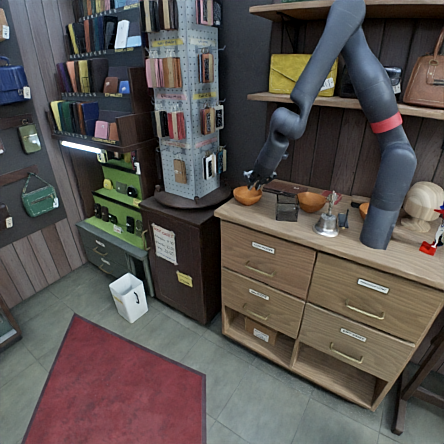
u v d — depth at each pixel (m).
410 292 0.778
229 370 1.381
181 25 0.963
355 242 0.878
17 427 1.102
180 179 1.250
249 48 1.161
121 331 1.593
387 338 0.890
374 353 0.947
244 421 1.161
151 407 1.210
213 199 1.329
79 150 1.767
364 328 0.927
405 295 0.791
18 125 1.471
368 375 1.231
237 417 1.177
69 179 1.857
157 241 1.471
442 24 0.772
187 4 0.927
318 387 1.287
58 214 1.851
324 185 1.249
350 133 1.089
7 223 1.481
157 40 1.048
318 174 1.243
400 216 1.028
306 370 1.271
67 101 1.453
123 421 1.152
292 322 1.118
